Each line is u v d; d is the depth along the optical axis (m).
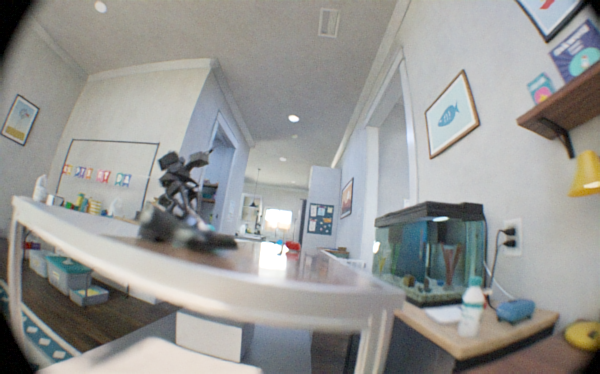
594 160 0.175
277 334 1.305
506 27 0.499
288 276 0.351
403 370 0.420
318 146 4.842
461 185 0.855
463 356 0.257
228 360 0.859
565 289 0.279
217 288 0.278
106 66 2.264
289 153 5.424
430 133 1.155
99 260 0.290
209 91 2.572
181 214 2.306
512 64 0.516
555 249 0.347
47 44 1.333
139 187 2.004
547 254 0.371
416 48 1.342
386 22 1.720
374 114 2.455
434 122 1.111
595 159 0.174
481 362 0.259
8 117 1.044
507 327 0.296
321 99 3.168
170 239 0.468
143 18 1.622
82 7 1.163
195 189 0.589
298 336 1.314
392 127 2.889
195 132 2.423
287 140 4.707
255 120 3.970
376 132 2.706
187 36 2.004
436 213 0.609
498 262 0.564
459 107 0.870
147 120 2.220
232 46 2.216
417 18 1.277
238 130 4.027
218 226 3.572
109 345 0.595
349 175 3.673
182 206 0.501
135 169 2.054
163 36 1.947
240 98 3.295
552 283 0.328
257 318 0.278
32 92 1.365
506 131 0.587
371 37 1.943
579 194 0.228
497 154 0.636
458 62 0.862
